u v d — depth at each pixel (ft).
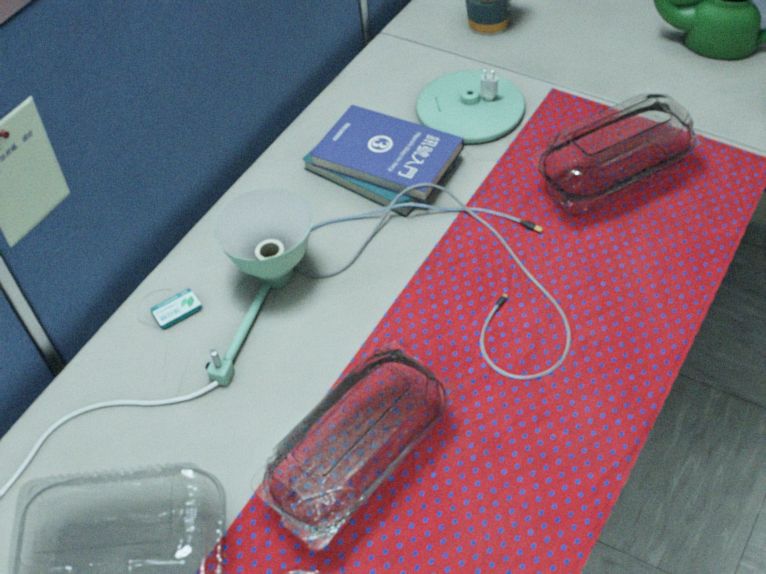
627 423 3.672
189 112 4.205
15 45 3.179
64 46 3.387
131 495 3.570
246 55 4.418
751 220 7.508
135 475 3.623
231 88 4.415
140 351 3.986
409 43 5.207
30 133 3.402
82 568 3.392
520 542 3.392
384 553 3.387
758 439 6.386
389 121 4.598
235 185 4.573
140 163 4.040
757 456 6.307
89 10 3.426
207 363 3.848
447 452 3.629
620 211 4.357
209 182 4.551
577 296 4.064
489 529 3.428
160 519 3.505
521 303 4.053
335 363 3.907
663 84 4.912
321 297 4.123
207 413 3.784
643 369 3.822
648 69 4.992
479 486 3.535
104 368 3.940
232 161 4.656
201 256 4.300
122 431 3.747
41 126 3.440
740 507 6.086
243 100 4.539
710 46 4.969
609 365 3.841
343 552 3.396
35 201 3.557
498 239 4.280
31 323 3.788
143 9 3.682
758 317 7.015
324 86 5.157
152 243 4.331
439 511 3.480
